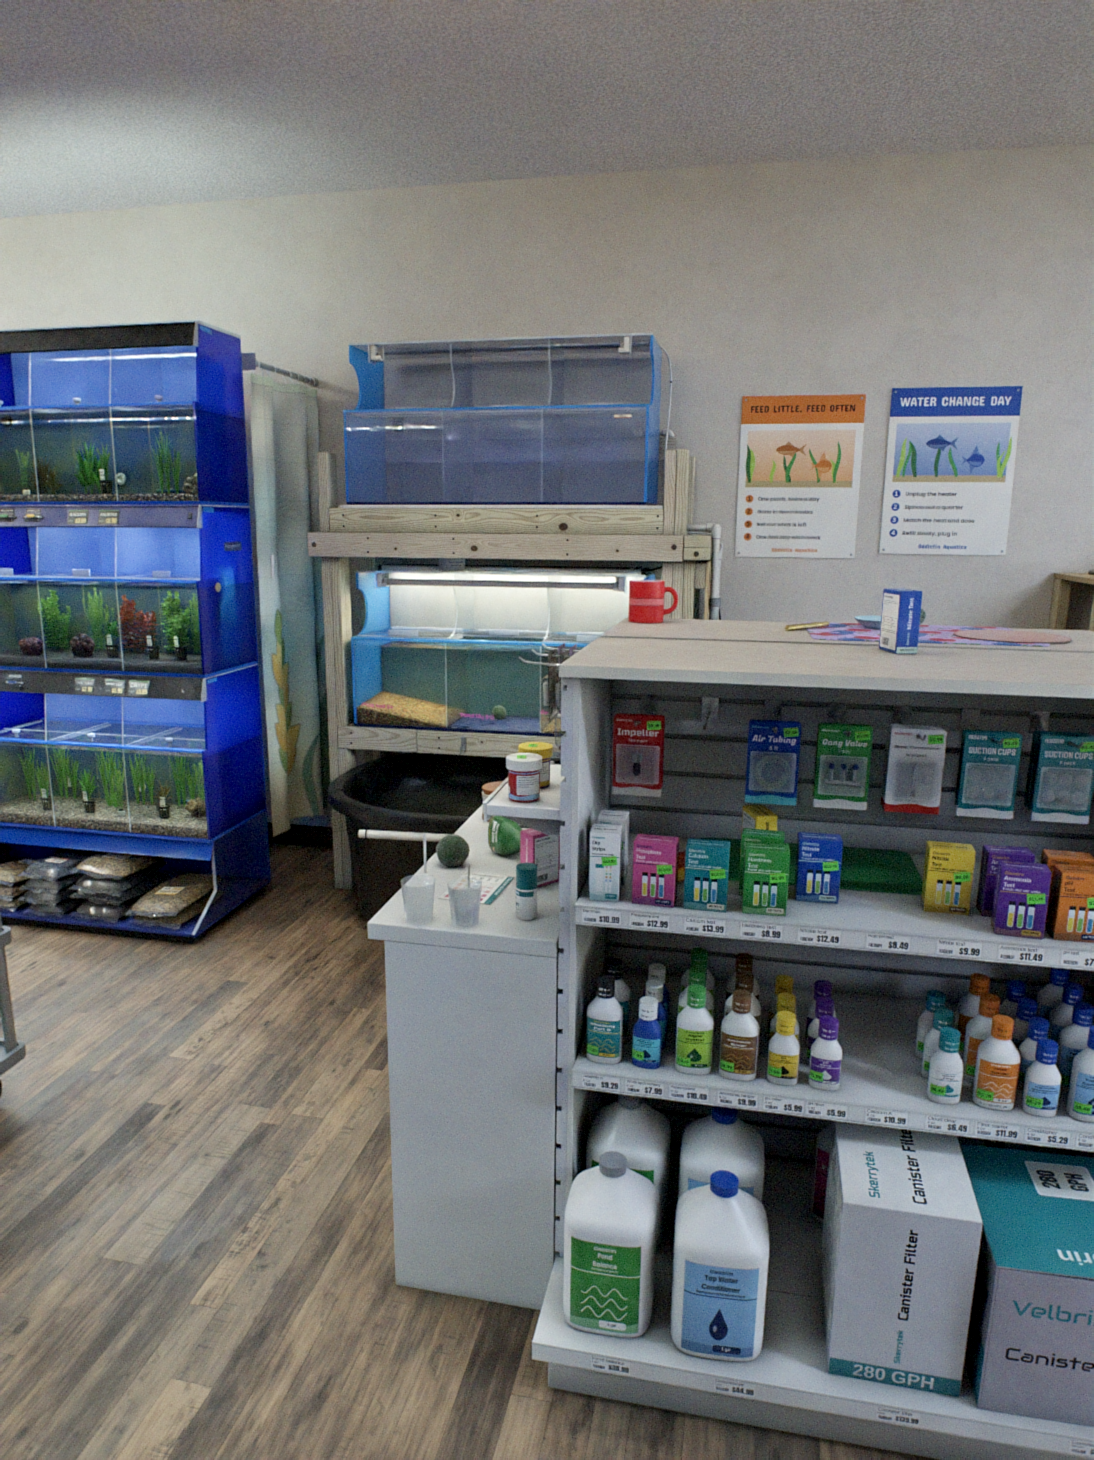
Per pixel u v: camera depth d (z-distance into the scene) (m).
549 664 1.947
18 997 3.016
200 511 3.280
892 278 3.471
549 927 1.714
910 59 2.685
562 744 1.582
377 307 3.883
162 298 4.065
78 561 3.788
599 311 3.707
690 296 3.628
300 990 3.081
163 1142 2.315
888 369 3.537
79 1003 2.983
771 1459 1.530
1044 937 1.488
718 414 3.695
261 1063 2.661
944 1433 1.470
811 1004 1.741
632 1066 1.684
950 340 3.473
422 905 1.809
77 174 3.619
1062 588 3.482
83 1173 2.200
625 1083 1.653
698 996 1.632
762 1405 1.577
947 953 1.489
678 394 3.710
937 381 3.511
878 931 1.503
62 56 2.690
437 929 1.703
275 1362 1.705
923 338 3.491
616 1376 1.626
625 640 1.866
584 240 3.665
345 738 3.795
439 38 2.595
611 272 3.669
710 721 1.902
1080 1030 1.584
